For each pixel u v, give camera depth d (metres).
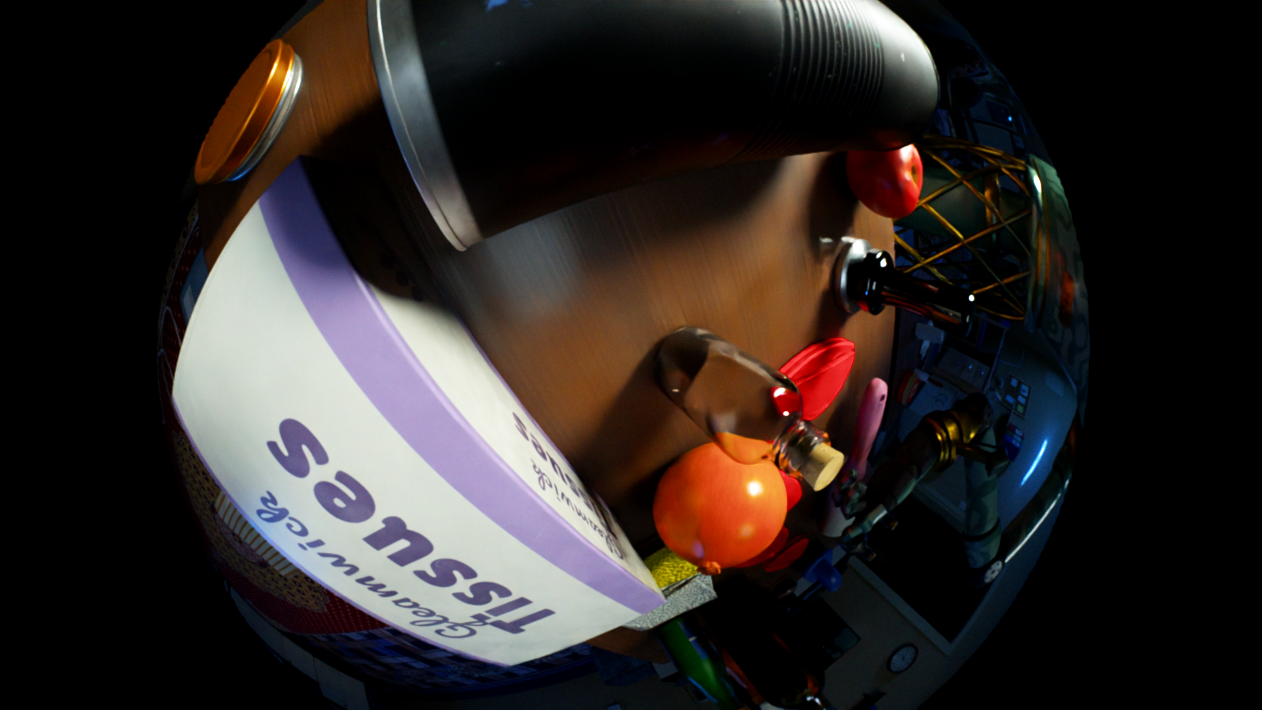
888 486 0.237
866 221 0.209
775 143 0.077
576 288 0.147
